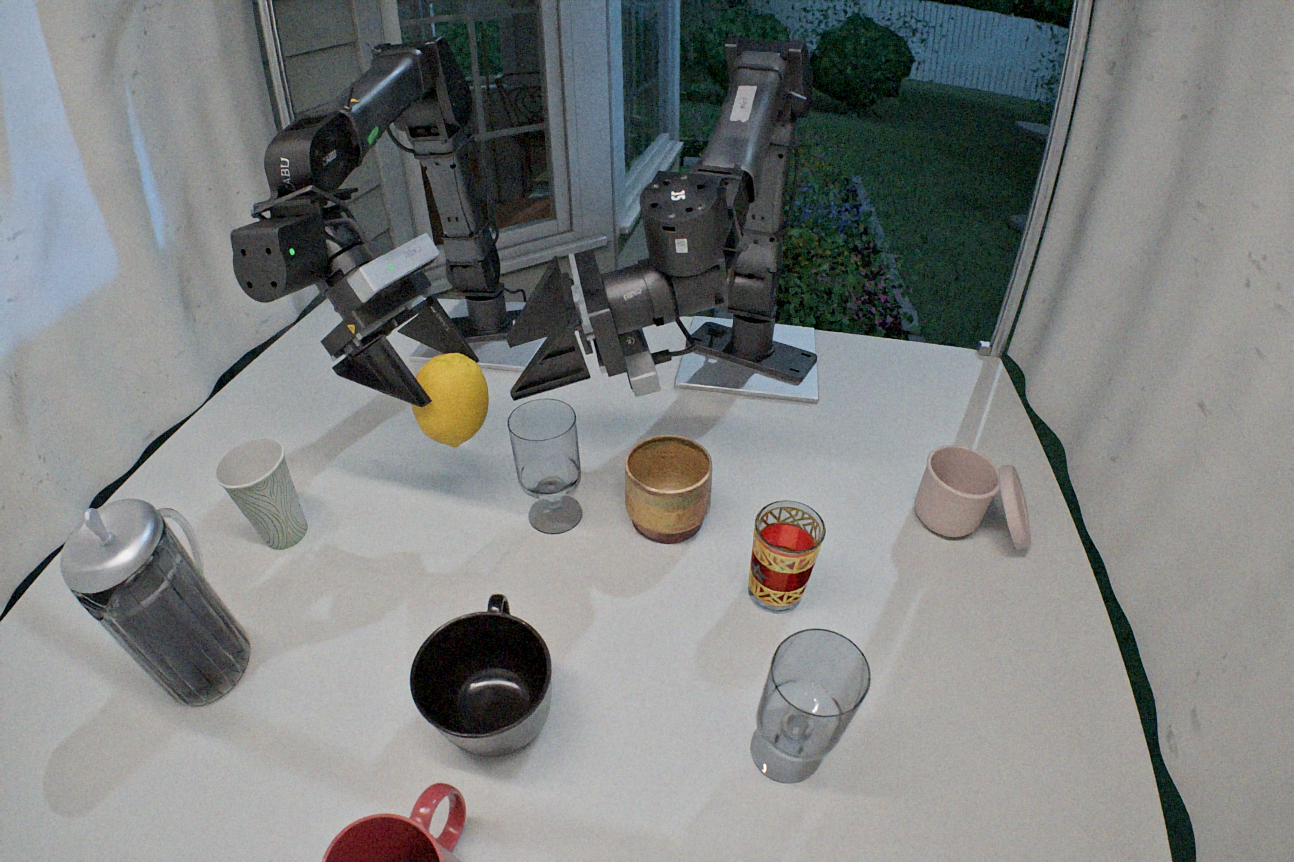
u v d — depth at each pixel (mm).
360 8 1126
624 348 562
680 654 524
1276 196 326
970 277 3148
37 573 704
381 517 659
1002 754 424
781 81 583
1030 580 564
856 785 420
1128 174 555
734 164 547
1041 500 654
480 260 840
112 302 668
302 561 605
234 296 913
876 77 6670
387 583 586
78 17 492
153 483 699
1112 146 579
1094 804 374
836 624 542
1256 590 336
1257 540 344
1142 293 549
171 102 700
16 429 528
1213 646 373
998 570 578
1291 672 274
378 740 453
